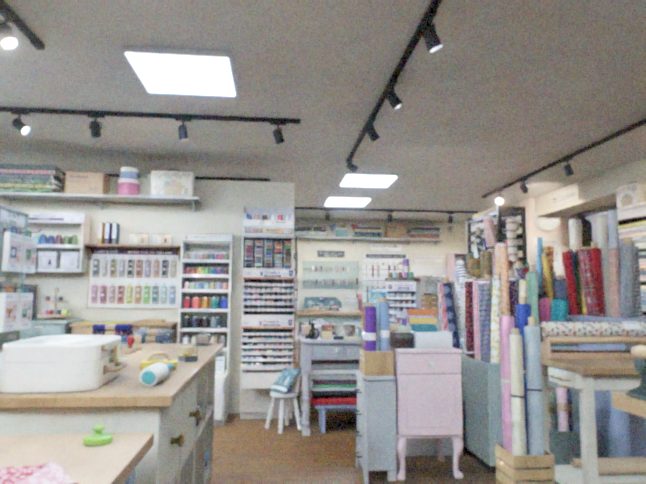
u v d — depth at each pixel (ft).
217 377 14.682
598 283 11.628
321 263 30.571
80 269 15.722
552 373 8.493
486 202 25.089
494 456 10.808
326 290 30.466
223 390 14.635
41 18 8.639
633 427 9.679
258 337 15.613
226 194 16.969
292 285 15.843
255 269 15.796
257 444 12.837
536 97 11.874
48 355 4.079
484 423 11.094
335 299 29.804
